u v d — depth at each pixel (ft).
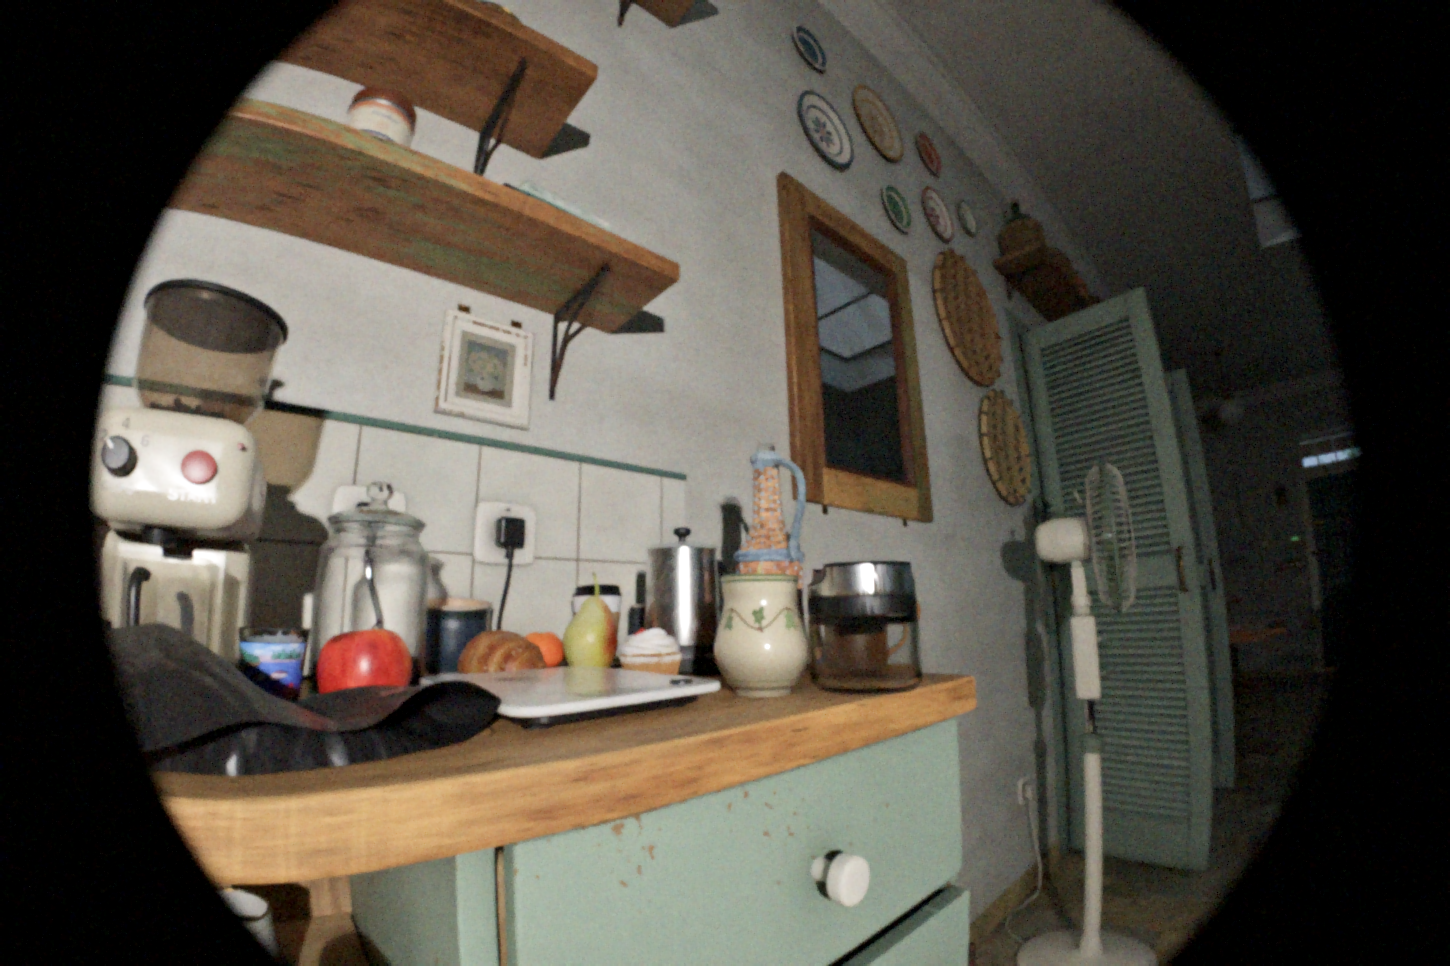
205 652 0.756
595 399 2.905
